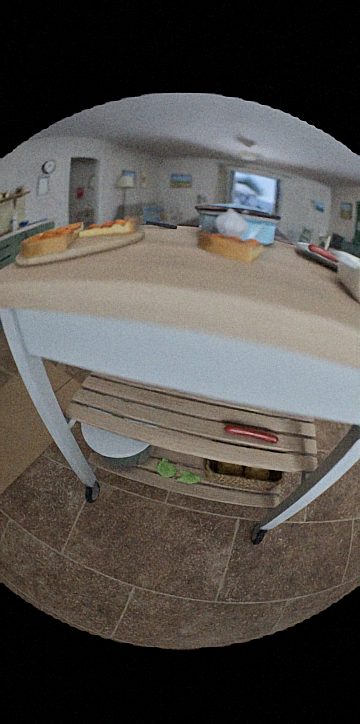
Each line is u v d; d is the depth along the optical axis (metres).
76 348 0.356
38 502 0.782
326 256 0.439
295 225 5.333
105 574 0.593
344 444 0.355
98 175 2.942
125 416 0.638
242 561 0.666
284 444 0.575
